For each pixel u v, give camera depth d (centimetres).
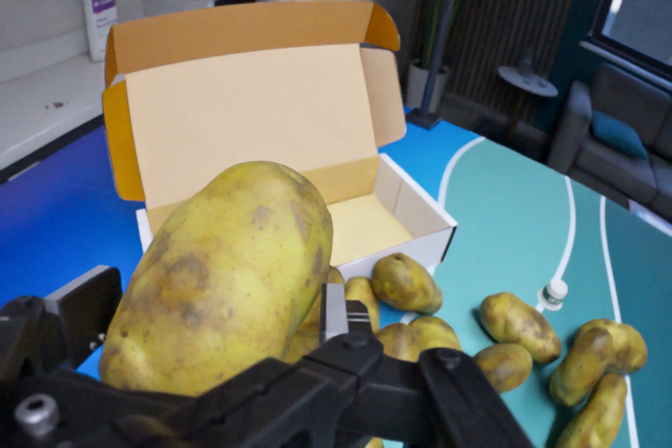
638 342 33.5
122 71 34.7
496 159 68.2
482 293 44.1
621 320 42.5
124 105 35.1
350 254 46.1
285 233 11.4
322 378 5.8
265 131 43.8
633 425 31.2
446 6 58.9
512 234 52.8
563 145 194.9
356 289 35.4
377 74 47.3
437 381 6.6
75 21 84.6
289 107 44.7
